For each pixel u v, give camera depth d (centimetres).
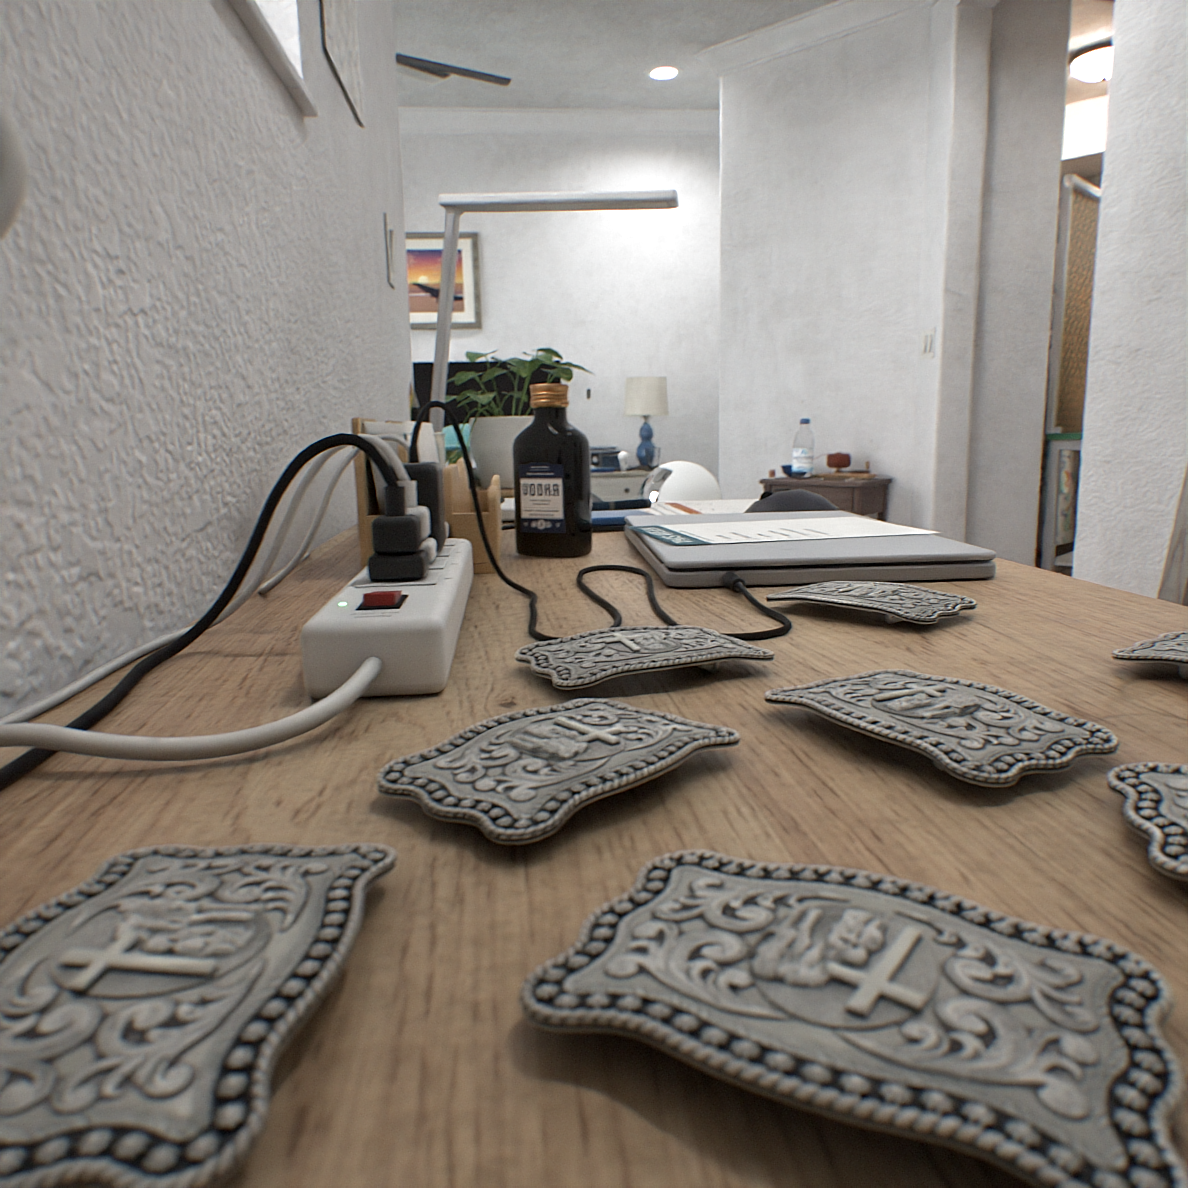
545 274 516.8
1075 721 28.4
